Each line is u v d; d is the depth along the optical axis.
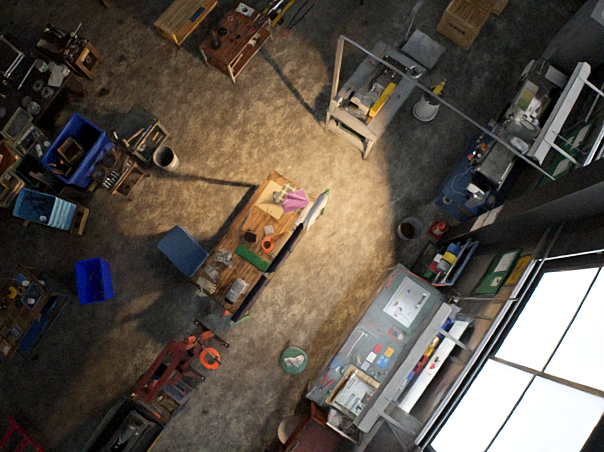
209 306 5.862
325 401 4.859
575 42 5.020
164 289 5.898
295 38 6.466
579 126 4.613
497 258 4.555
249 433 5.598
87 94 6.345
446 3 6.566
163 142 6.222
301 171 6.143
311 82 6.350
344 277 5.915
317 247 5.979
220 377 5.715
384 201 6.072
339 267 5.936
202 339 5.081
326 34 6.475
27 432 5.572
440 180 6.115
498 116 6.264
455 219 6.029
